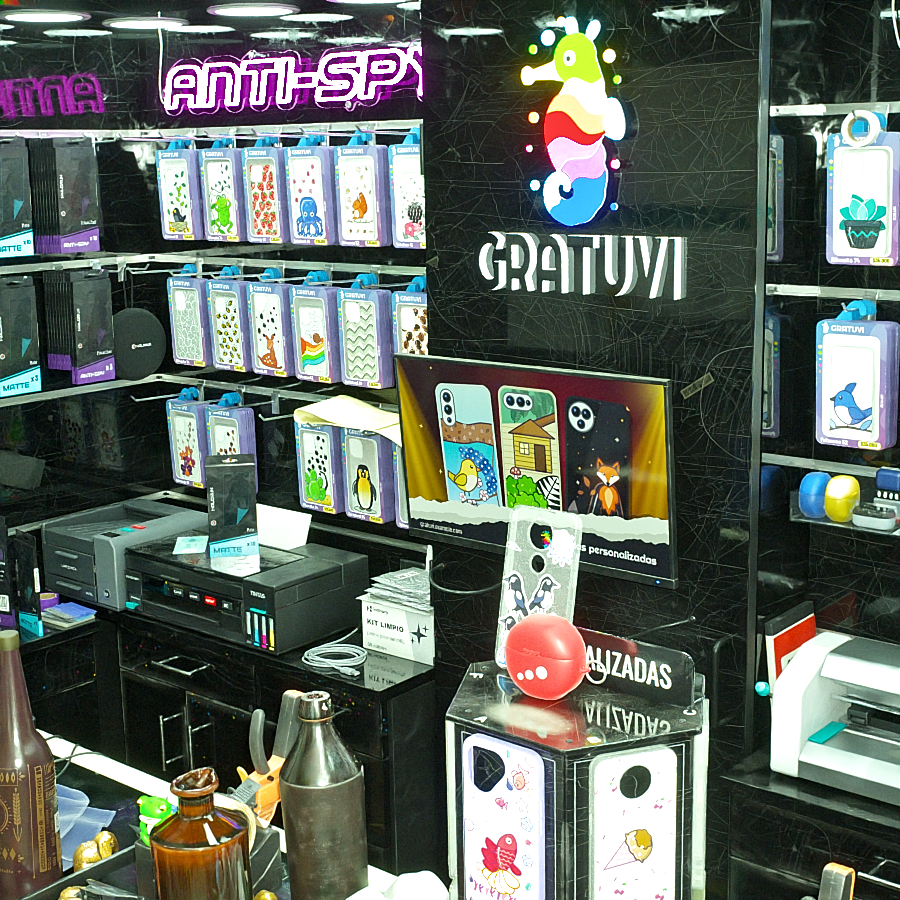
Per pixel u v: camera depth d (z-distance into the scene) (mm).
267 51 3007
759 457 2214
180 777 1468
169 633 2966
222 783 2960
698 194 2174
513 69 2355
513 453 2381
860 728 2237
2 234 2925
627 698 1223
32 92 3068
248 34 3035
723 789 2218
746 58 2087
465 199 2465
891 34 2156
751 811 2209
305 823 1567
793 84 2157
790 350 2251
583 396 2258
